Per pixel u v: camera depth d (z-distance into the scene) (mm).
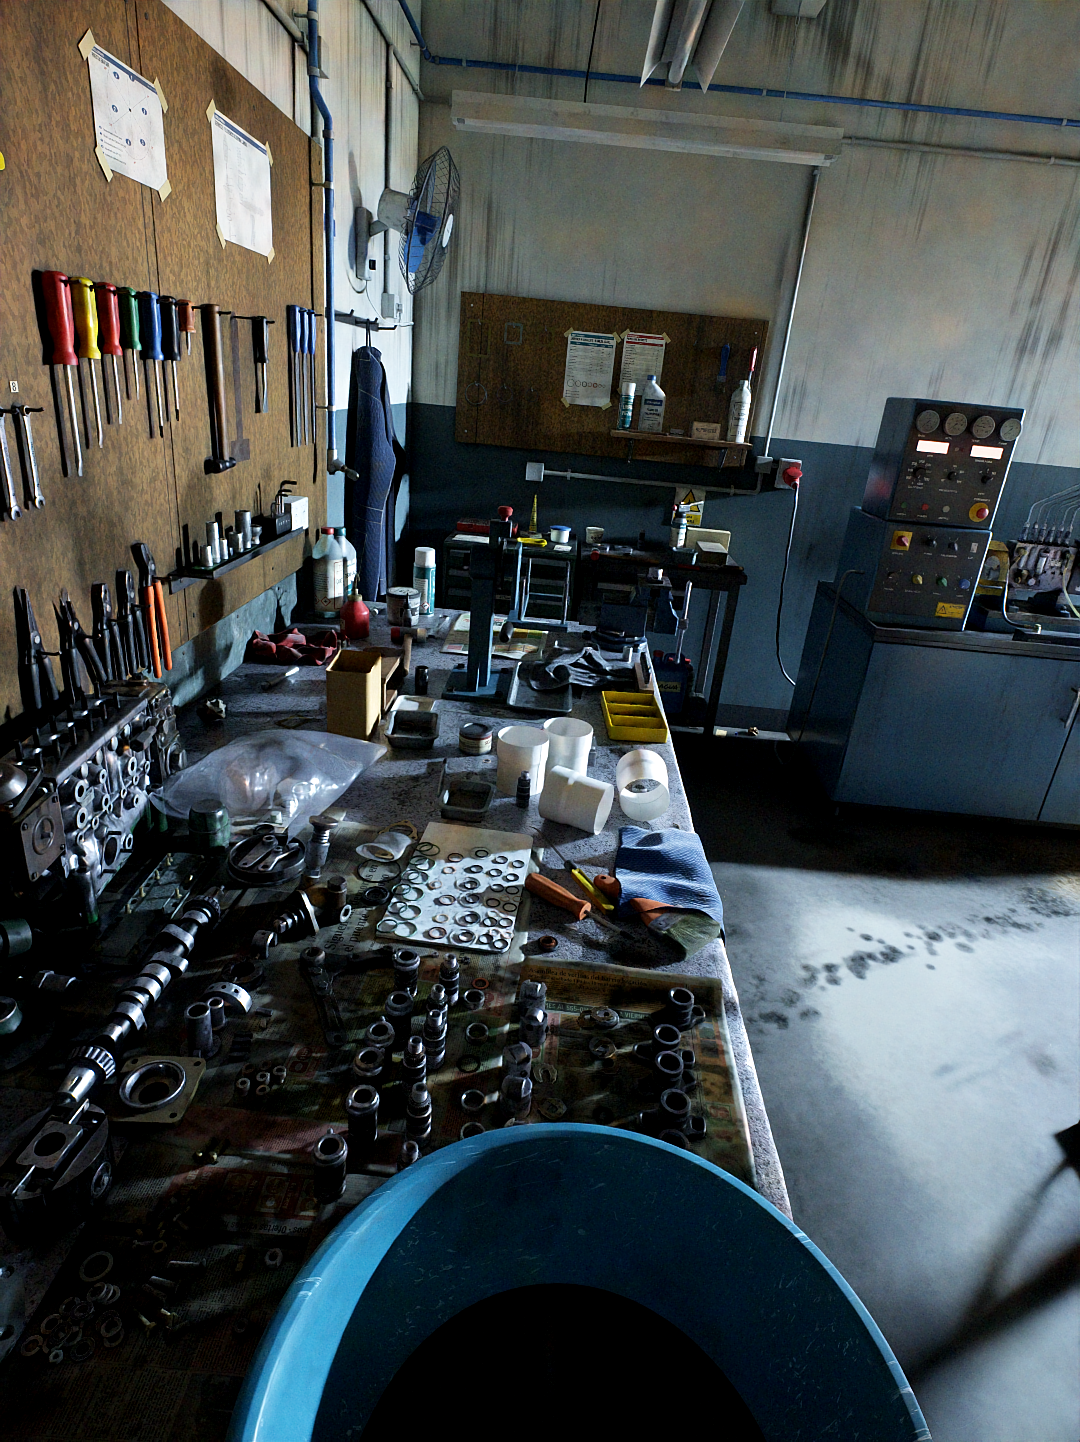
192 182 1437
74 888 998
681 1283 568
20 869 887
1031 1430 1381
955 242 3357
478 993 962
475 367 3568
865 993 2382
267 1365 435
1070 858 3252
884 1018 2291
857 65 3144
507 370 3568
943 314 3459
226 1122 777
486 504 3831
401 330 3327
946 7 3067
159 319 1319
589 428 3648
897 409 3049
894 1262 1633
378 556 2804
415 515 3863
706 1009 980
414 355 3596
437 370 3616
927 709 3137
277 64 1836
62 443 1143
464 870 1200
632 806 1434
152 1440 547
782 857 3055
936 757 3213
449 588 3518
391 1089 830
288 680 1854
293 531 1896
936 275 3405
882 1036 2224
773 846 3125
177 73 1351
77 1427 549
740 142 2495
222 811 1190
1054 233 3332
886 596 3152
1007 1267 1645
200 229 1482
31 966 932
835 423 3640
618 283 3459
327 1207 708
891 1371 459
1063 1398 1432
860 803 3323
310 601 2412
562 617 1743
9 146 987
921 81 3156
